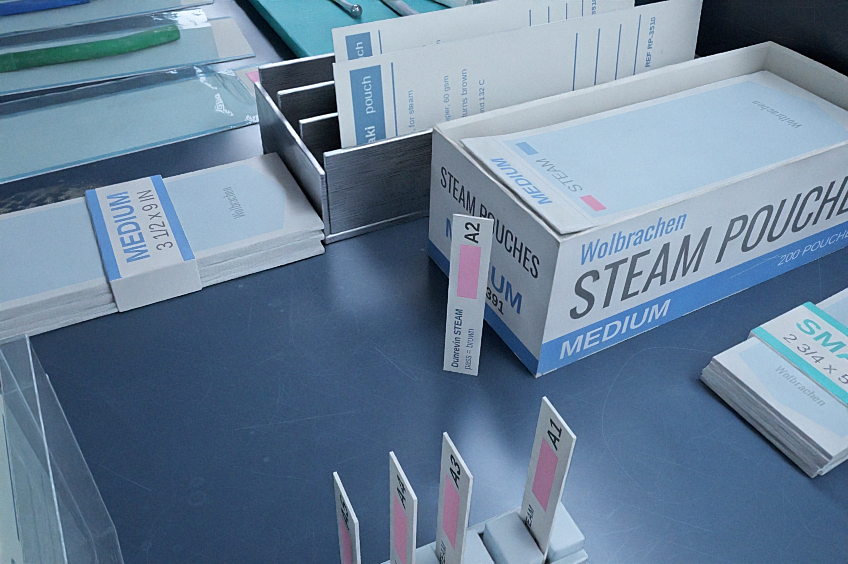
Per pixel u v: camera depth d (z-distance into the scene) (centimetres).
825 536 30.7
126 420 34.5
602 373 37.4
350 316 40.1
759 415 34.3
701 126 42.1
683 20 50.4
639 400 36.1
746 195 36.6
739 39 51.9
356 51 46.0
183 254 40.1
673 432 34.6
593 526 30.9
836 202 41.6
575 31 46.9
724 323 40.3
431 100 44.6
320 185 42.0
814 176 38.7
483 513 31.2
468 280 33.2
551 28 46.0
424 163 44.5
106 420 34.5
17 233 41.5
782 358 36.0
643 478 32.7
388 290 41.8
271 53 65.1
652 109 43.5
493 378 37.0
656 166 38.7
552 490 24.0
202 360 37.5
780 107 44.2
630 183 37.4
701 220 35.9
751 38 51.0
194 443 33.6
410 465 33.0
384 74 42.4
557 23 46.0
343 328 39.4
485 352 38.3
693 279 38.9
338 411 35.2
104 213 42.8
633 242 34.2
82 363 37.2
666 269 37.0
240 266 41.9
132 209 43.2
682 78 45.8
